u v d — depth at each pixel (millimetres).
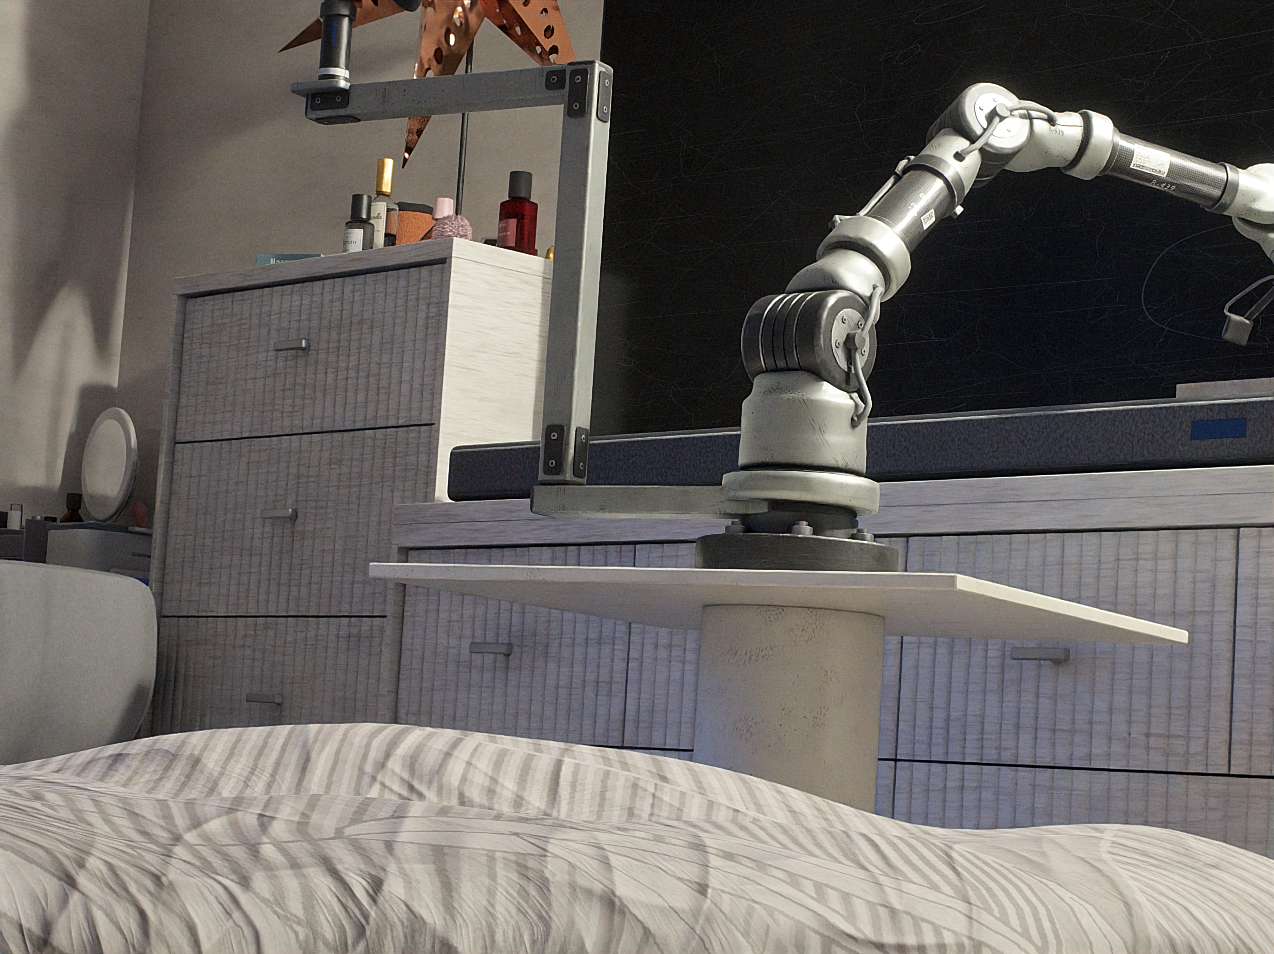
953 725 2821
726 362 3415
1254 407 2615
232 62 4746
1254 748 2571
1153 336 2973
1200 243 2945
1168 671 2648
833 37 3355
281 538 3775
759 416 2382
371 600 3624
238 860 1096
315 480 3737
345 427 3705
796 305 2394
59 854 1003
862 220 2467
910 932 1308
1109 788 2682
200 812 1197
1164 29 3011
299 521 3750
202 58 4811
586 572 2205
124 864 1029
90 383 4835
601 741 3176
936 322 3187
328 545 3700
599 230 2515
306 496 3749
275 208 4609
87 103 4851
